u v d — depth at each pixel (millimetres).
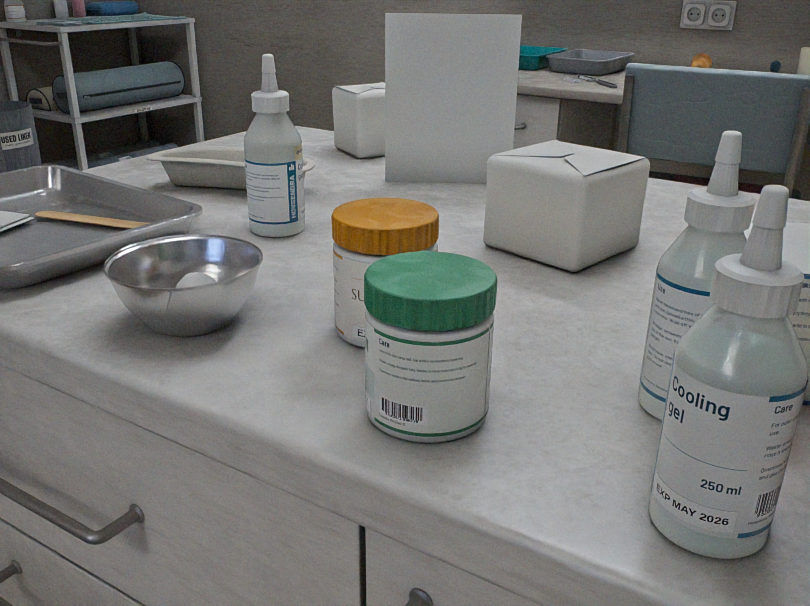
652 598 337
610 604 350
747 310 315
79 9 3265
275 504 500
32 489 682
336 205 850
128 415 512
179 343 544
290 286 640
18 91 3208
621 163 675
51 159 3403
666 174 2276
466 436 442
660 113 1848
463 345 413
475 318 412
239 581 553
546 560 361
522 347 544
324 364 519
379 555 462
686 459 342
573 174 643
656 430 450
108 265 553
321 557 493
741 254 334
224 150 929
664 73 1802
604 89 2022
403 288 410
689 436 338
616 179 666
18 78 3196
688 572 346
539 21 2604
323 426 450
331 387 491
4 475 703
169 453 546
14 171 858
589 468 416
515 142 2196
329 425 451
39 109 3163
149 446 557
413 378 417
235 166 875
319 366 516
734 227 412
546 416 462
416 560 446
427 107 904
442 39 873
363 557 477
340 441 436
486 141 918
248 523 523
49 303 604
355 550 472
